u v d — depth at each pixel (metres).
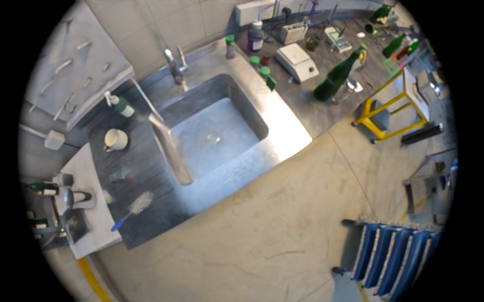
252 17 0.608
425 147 1.559
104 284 1.050
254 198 1.453
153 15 0.409
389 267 0.642
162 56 0.615
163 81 0.711
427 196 0.994
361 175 1.488
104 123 0.666
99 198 0.609
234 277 1.277
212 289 1.242
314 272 1.268
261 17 0.629
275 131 0.651
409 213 1.344
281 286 1.244
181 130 0.906
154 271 1.270
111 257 1.273
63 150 0.595
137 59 0.544
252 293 1.231
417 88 0.713
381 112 1.316
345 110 0.677
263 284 1.255
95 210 0.594
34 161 0.416
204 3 0.472
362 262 0.958
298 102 0.682
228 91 0.872
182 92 0.694
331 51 0.749
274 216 1.414
